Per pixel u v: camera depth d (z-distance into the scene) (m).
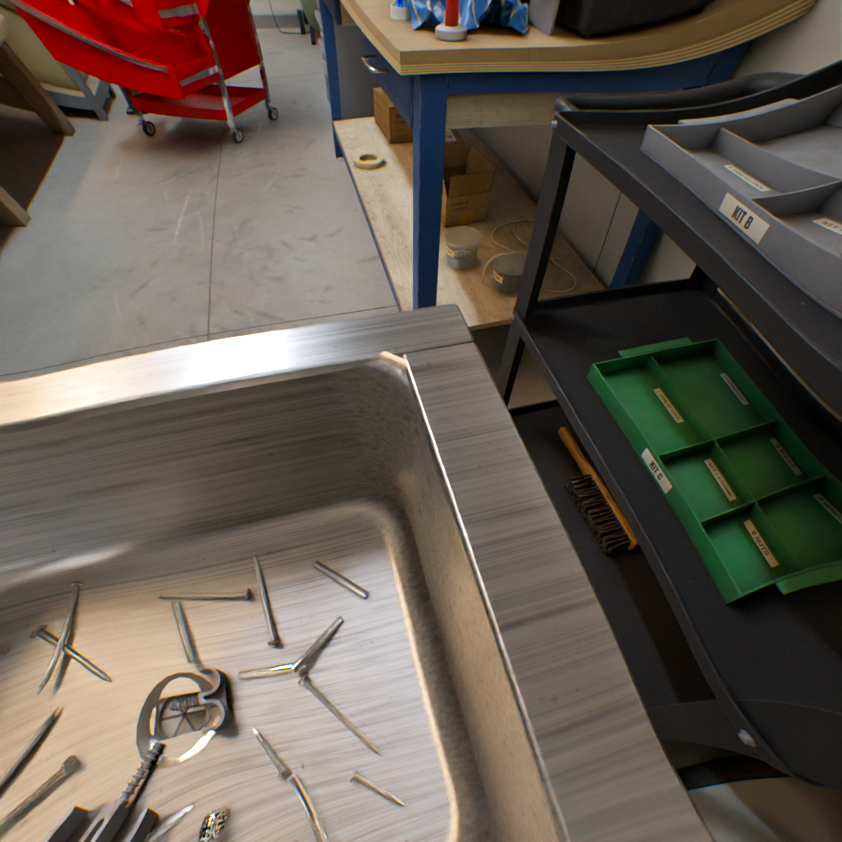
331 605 0.351
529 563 0.204
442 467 0.234
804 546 0.609
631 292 0.936
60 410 0.252
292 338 0.289
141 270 1.780
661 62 0.753
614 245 1.363
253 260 1.812
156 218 2.028
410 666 0.325
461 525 0.216
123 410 0.263
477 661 0.225
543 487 0.228
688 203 0.501
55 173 2.330
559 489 1.065
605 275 1.440
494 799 0.241
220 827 0.266
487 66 0.696
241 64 2.338
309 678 0.320
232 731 0.296
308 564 0.370
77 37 2.062
